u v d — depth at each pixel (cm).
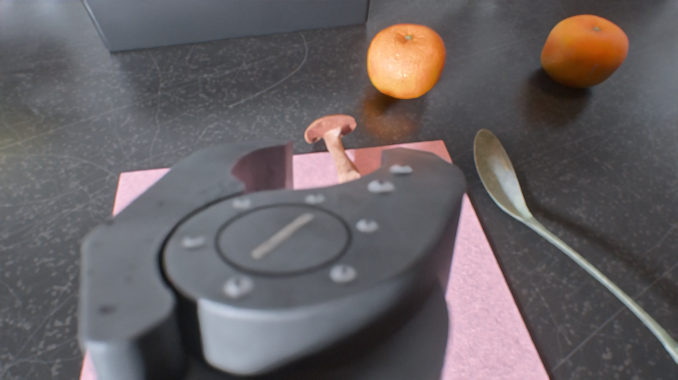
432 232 7.2
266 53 34.7
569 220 25.6
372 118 30.4
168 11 32.0
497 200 25.8
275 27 35.7
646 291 22.9
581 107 32.2
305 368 5.6
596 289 22.8
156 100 30.5
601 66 30.3
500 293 22.1
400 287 6.1
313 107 30.8
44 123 28.6
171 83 31.8
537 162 28.4
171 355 5.3
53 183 25.5
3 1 37.6
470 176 27.4
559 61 31.6
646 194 27.1
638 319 21.9
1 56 32.8
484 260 23.3
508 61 35.5
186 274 5.9
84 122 28.8
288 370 5.6
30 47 33.7
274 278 5.8
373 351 6.2
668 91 33.9
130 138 28.1
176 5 31.8
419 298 6.9
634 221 25.7
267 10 34.2
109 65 32.8
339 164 25.3
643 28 39.7
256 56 34.4
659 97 33.4
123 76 32.0
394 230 7.3
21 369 19.1
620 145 29.8
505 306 21.7
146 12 31.6
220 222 7.4
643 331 21.5
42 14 36.7
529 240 24.5
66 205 24.6
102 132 28.3
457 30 38.1
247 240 6.8
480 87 33.2
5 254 22.5
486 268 23.0
